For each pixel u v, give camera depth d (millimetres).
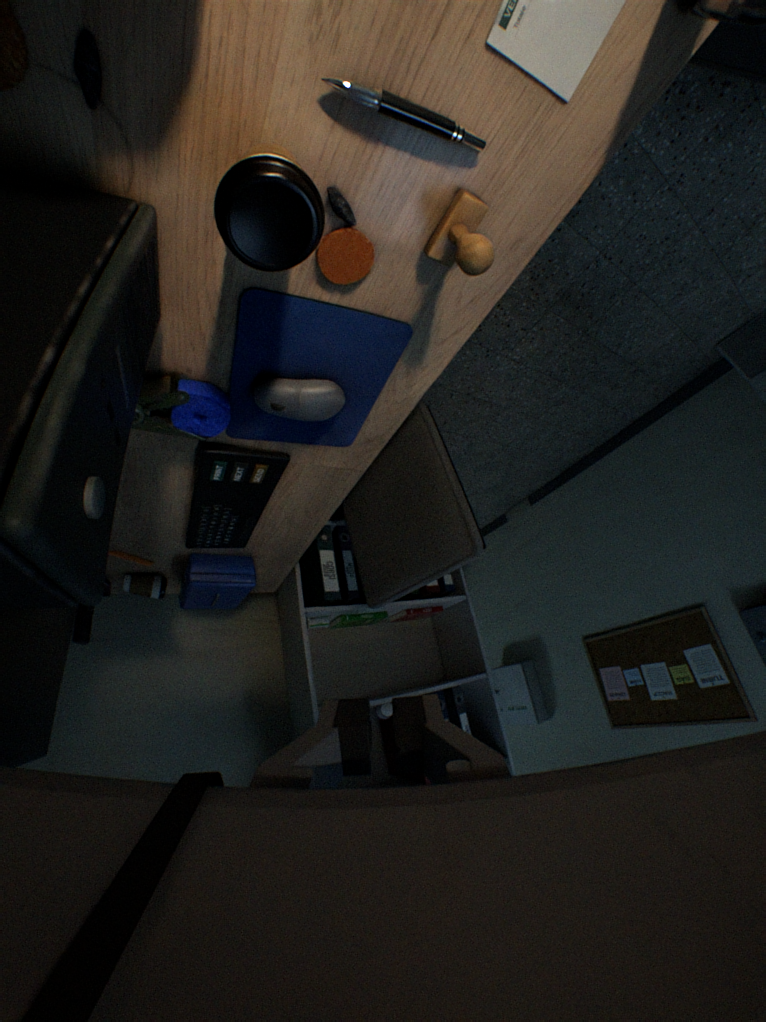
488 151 233
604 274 1075
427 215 273
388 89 192
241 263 283
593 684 2113
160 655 1230
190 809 53
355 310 348
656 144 728
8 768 62
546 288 1108
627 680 1909
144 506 597
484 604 3077
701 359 1539
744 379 1473
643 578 1906
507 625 2825
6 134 169
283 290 315
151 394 351
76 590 152
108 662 1136
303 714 1173
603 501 2166
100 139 185
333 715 98
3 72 144
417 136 219
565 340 1338
